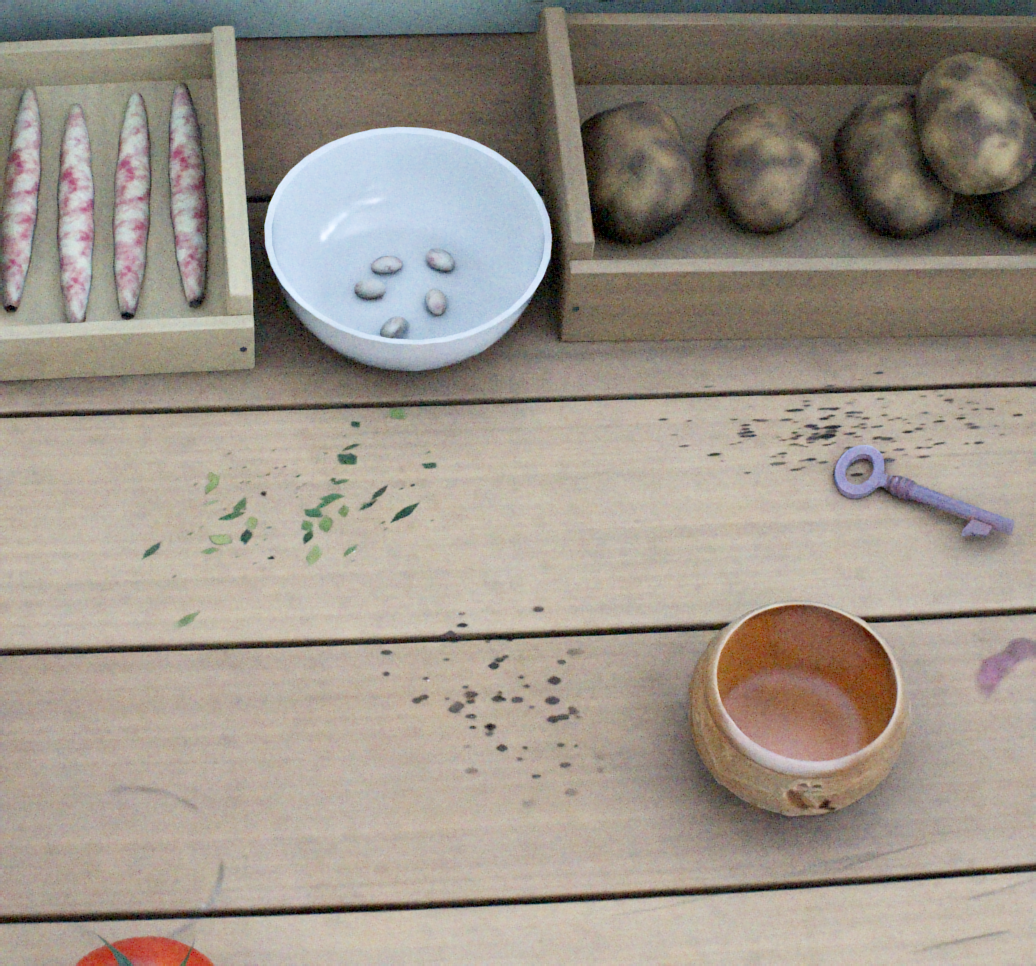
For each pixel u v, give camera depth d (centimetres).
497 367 113.1
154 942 90.1
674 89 123.4
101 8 122.4
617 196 114.5
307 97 122.8
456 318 114.4
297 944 95.3
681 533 108.0
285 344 113.3
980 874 99.0
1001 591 106.8
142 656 103.0
